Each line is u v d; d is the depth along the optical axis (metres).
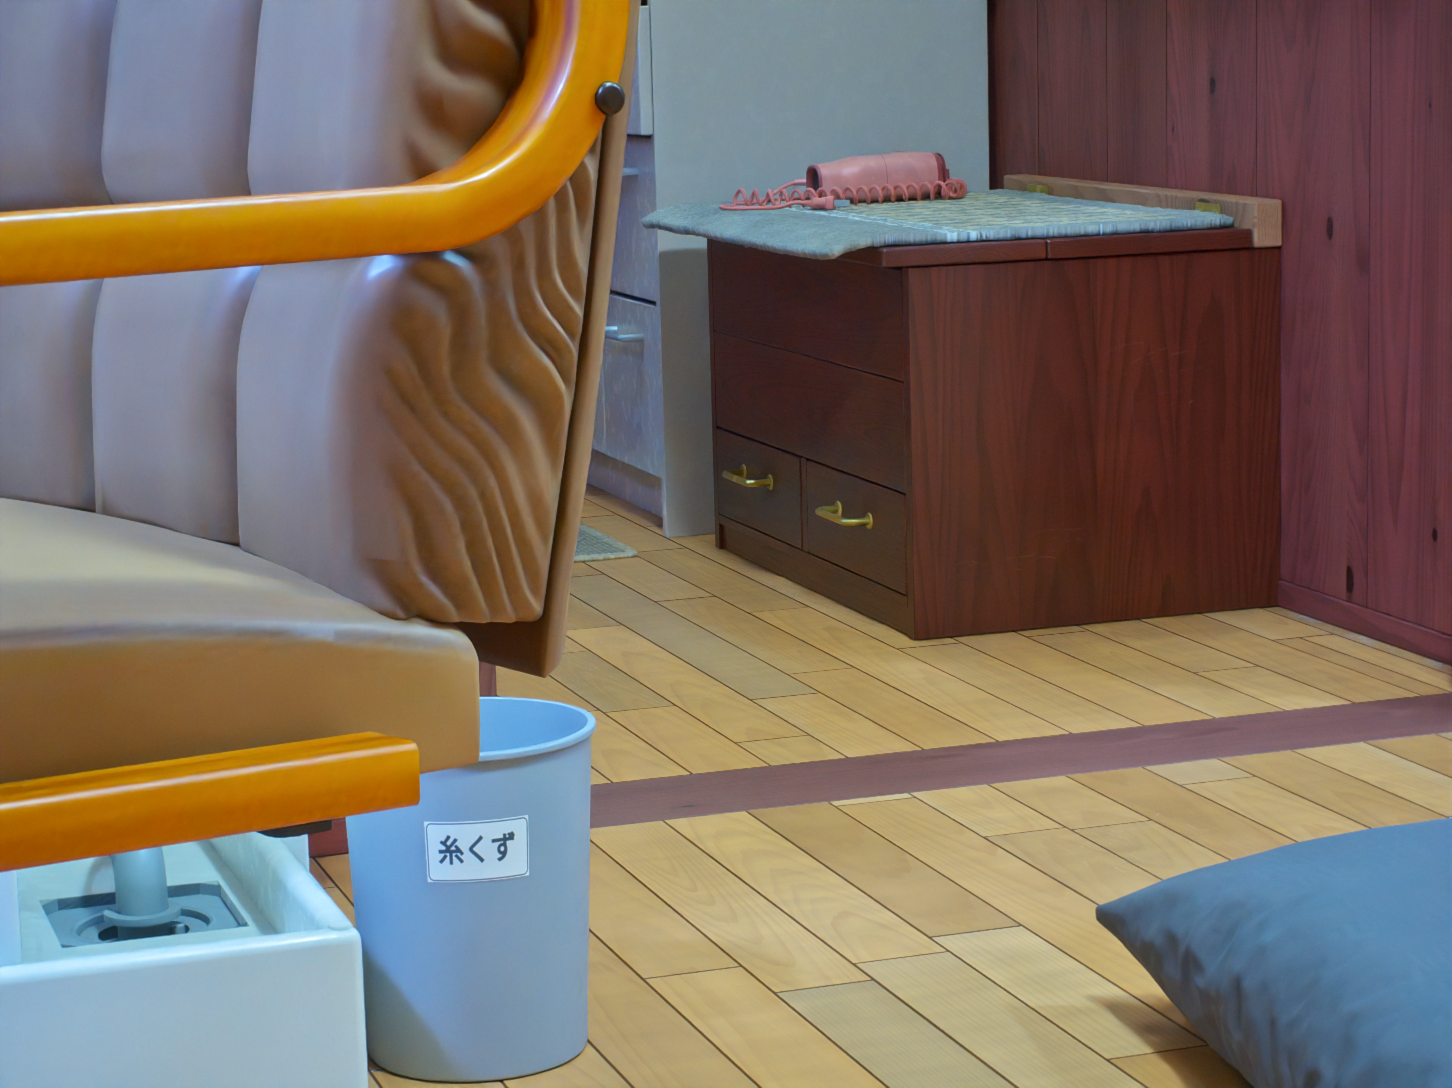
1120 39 3.850
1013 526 3.457
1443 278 3.203
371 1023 2.094
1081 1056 2.081
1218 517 3.537
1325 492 3.464
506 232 1.310
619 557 4.003
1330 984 1.812
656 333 4.132
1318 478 3.476
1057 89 4.031
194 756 1.232
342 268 1.332
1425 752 2.880
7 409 1.565
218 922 2.171
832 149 4.145
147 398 1.462
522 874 2.041
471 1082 2.063
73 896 2.212
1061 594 3.488
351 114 1.285
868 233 3.403
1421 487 3.274
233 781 1.202
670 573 3.897
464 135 1.292
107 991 1.890
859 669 3.304
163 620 1.231
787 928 2.387
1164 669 3.263
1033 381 3.439
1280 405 3.544
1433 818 2.652
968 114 4.200
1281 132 3.493
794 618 3.586
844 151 4.151
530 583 1.349
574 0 1.277
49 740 1.205
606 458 4.543
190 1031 1.910
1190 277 3.482
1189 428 3.509
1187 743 2.939
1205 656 3.322
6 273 1.131
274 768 1.213
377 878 2.054
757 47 4.092
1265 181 3.536
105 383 1.494
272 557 1.372
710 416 4.145
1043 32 4.057
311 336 1.327
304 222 1.204
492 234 1.257
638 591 3.777
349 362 1.291
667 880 2.527
